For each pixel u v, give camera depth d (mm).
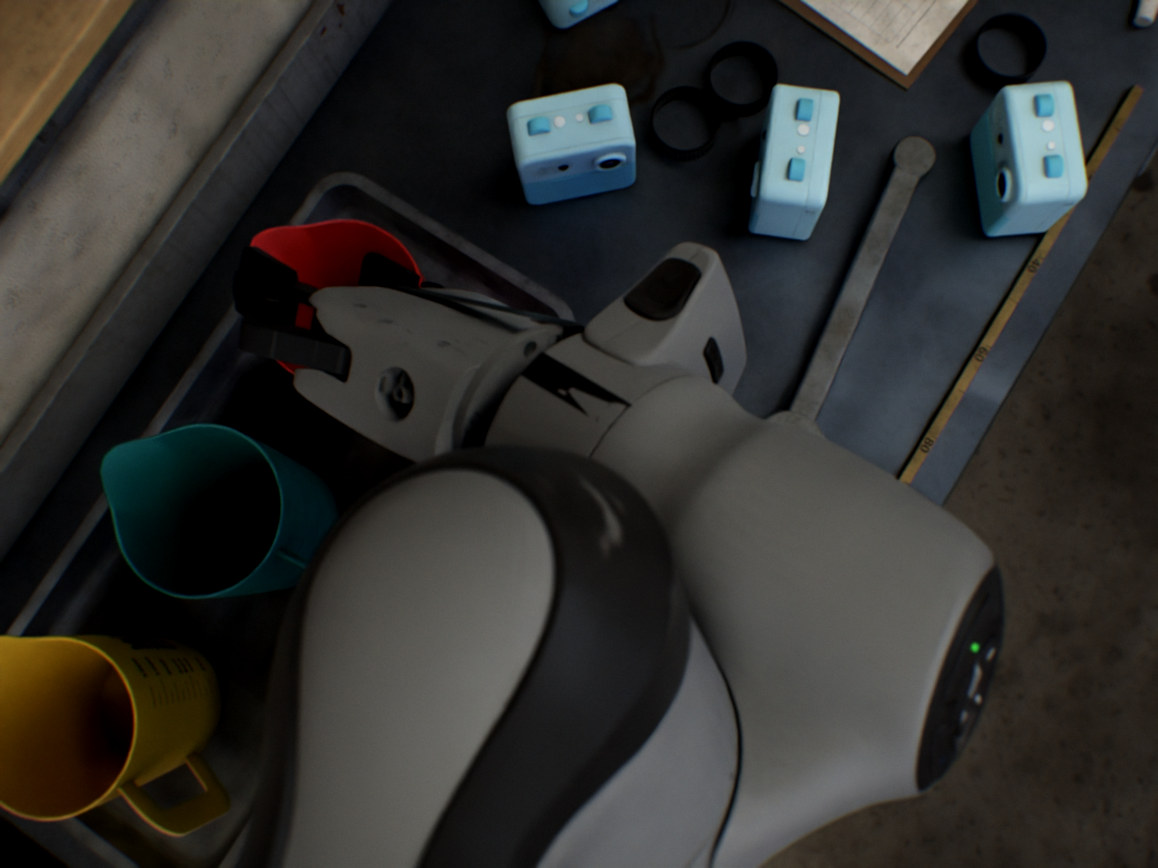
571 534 231
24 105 386
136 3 694
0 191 680
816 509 307
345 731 222
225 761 845
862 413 865
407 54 939
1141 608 1690
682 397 355
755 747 300
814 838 1662
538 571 225
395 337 406
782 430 338
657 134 914
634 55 926
